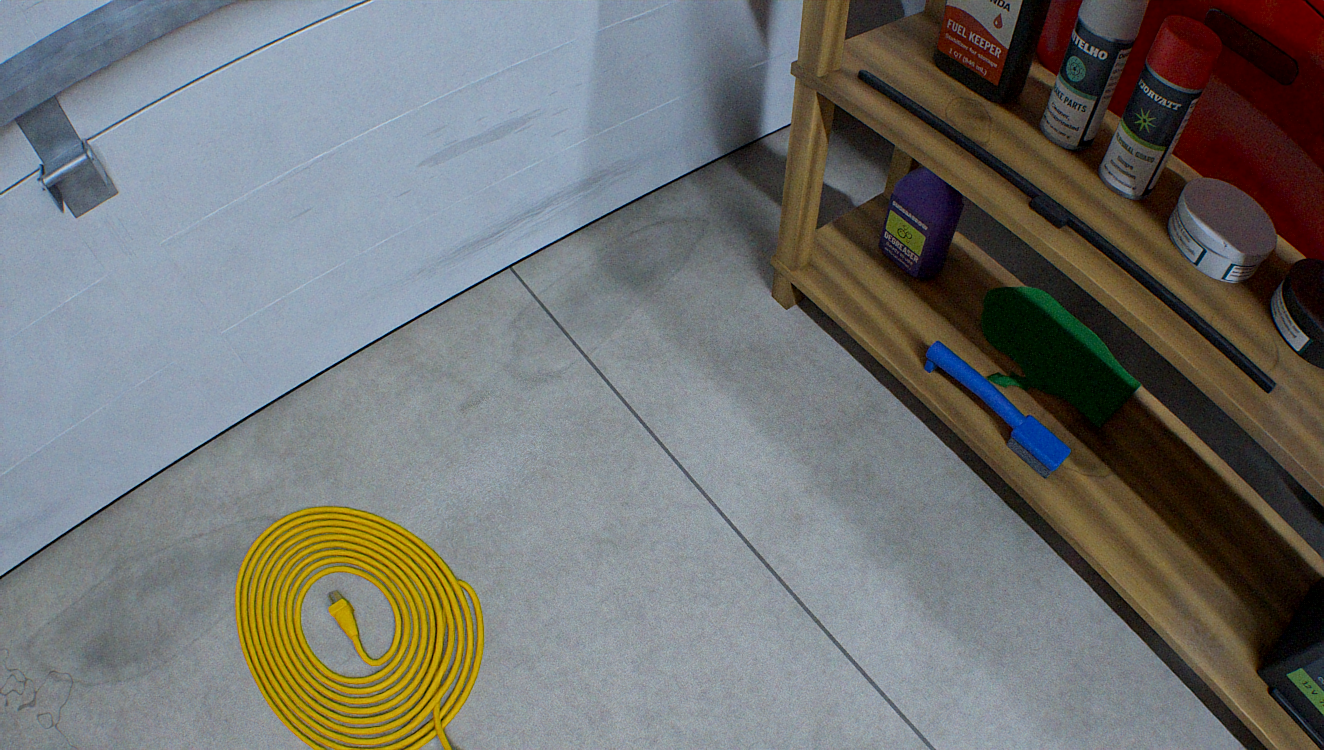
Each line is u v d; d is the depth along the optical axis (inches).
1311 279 24.74
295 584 37.23
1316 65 26.26
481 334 46.94
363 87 34.34
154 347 35.49
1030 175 30.17
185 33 26.71
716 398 44.17
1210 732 32.03
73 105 25.14
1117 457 37.53
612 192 50.92
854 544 39.00
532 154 44.32
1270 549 33.99
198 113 29.51
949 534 39.16
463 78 37.70
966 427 38.78
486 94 39.32
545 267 50.02
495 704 34.36
